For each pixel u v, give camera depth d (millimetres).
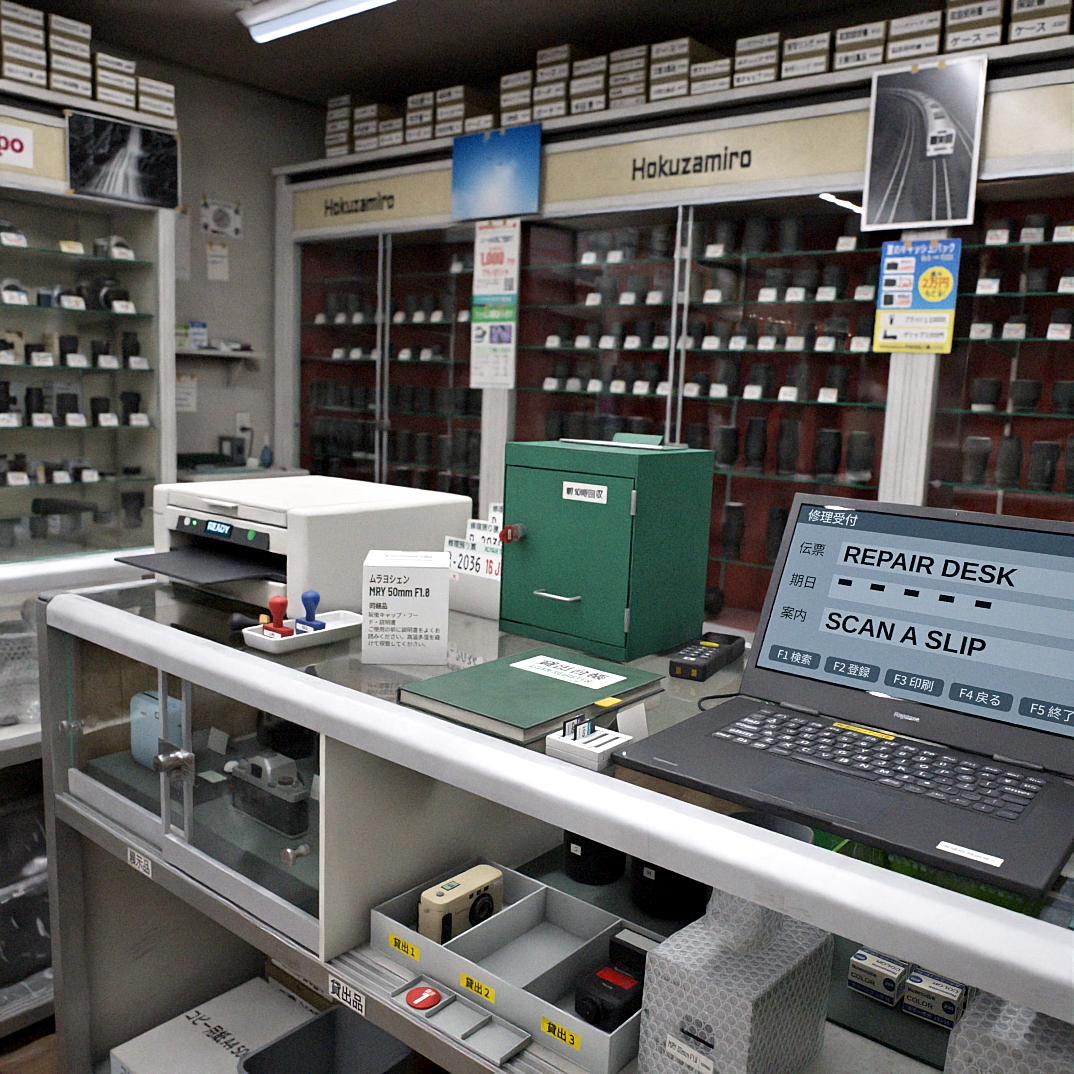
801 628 1090
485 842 1336
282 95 4424
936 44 2569
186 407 4270
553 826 1456
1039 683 936
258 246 4444
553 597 1299
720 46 3454
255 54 3880
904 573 1048
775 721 1016
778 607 1115
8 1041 1847
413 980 1095
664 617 1321
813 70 2793
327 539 1393
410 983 1092
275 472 4172
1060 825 792
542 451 1320
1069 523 973
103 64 3341
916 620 1023
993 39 2486
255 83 4272
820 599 1090
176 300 4170
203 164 4184
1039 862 726
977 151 2508
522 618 1369
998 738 940
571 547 1303
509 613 1383
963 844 752
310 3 3225
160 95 3508
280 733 1734
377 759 1159
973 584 1003
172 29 3621
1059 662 933
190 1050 1657
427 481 4086
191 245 4190
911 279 2666
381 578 1209
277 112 4429
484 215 3572
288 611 1400
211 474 3968
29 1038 1859
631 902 1290
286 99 4456
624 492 1242
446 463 3991
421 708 1060
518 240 3513
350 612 1397
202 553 1548
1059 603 951
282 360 4438
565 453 1296
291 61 3953
